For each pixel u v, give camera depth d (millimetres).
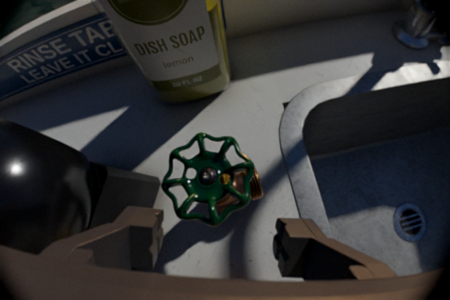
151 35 155
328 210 325
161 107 246
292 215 188
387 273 56
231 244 187
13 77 248
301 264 79
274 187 198
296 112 219
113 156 234
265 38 259
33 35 207
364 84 218
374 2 239
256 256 181
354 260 63
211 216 114
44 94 286
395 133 328
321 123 262
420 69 215
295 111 219
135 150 233
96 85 274
